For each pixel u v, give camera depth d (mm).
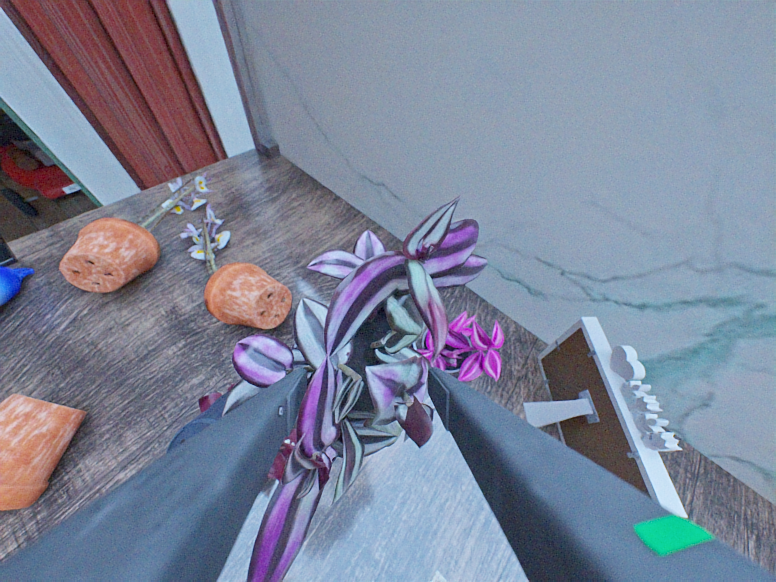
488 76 365
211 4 721
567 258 442
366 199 697
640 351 455
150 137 813
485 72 364
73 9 583
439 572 364
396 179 587
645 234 355
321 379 117
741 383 384
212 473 58
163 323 506
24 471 316
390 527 383
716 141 271
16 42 536
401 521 389
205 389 453
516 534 60
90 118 695
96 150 715
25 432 324
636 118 298
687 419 472
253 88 707
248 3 566
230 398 144
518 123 374
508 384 521
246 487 67
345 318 131
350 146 619
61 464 378
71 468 377
